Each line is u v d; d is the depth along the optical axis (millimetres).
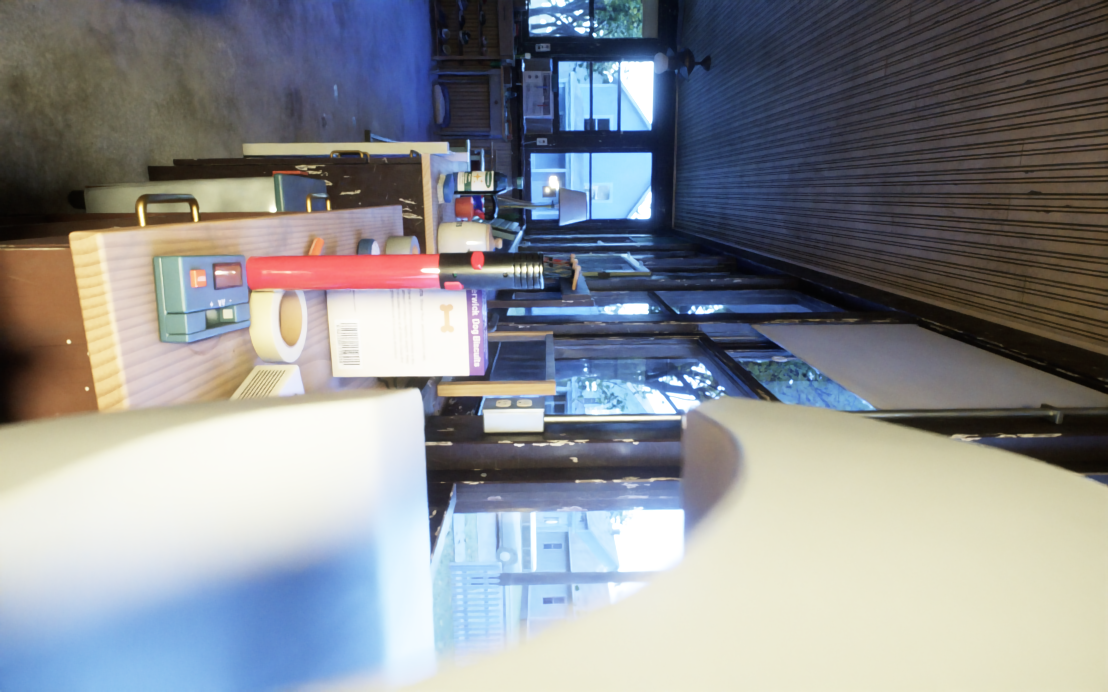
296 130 2945
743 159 4723
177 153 1989
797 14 3688
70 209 1539
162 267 503
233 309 589
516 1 6501
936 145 2392
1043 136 1881
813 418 64
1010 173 2014
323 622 65
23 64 1404
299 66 2990
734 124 4936
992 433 1142
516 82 6948
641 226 7322
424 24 6140
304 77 3050
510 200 6290
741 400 83
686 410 66
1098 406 1318
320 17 3278
